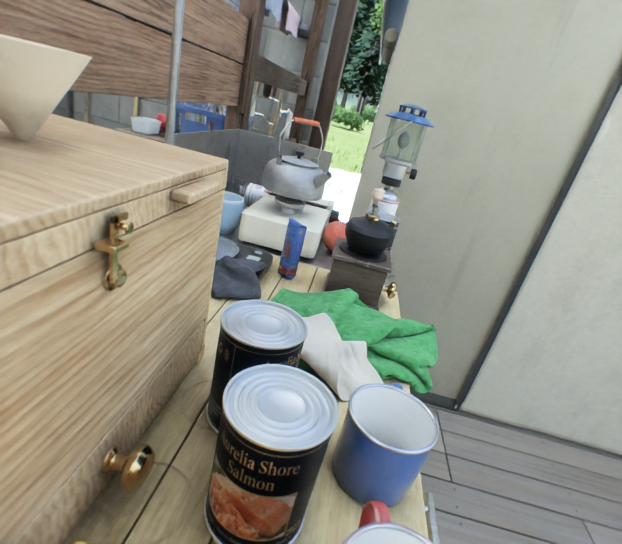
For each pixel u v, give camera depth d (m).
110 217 0.217
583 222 1.310
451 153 1.306
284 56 2.555
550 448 1.605
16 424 0.192
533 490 1.381
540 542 1.199
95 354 0.246
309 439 0.262
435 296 1.504
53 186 0.206
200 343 0.467
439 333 1.560
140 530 0.295
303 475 0.268
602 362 1.491
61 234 0.188
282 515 0.279
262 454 0.250
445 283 1.479
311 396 0.302
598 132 1.205
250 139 1.199
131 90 0.781
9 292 0.167
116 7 0.680
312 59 2.463
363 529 0.253
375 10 34.999
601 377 1.514
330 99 2.695
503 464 1.463
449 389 1.649
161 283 0.314
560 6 1.118
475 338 1.544
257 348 0.341
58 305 0.199
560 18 1.128
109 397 0.279
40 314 0.188
